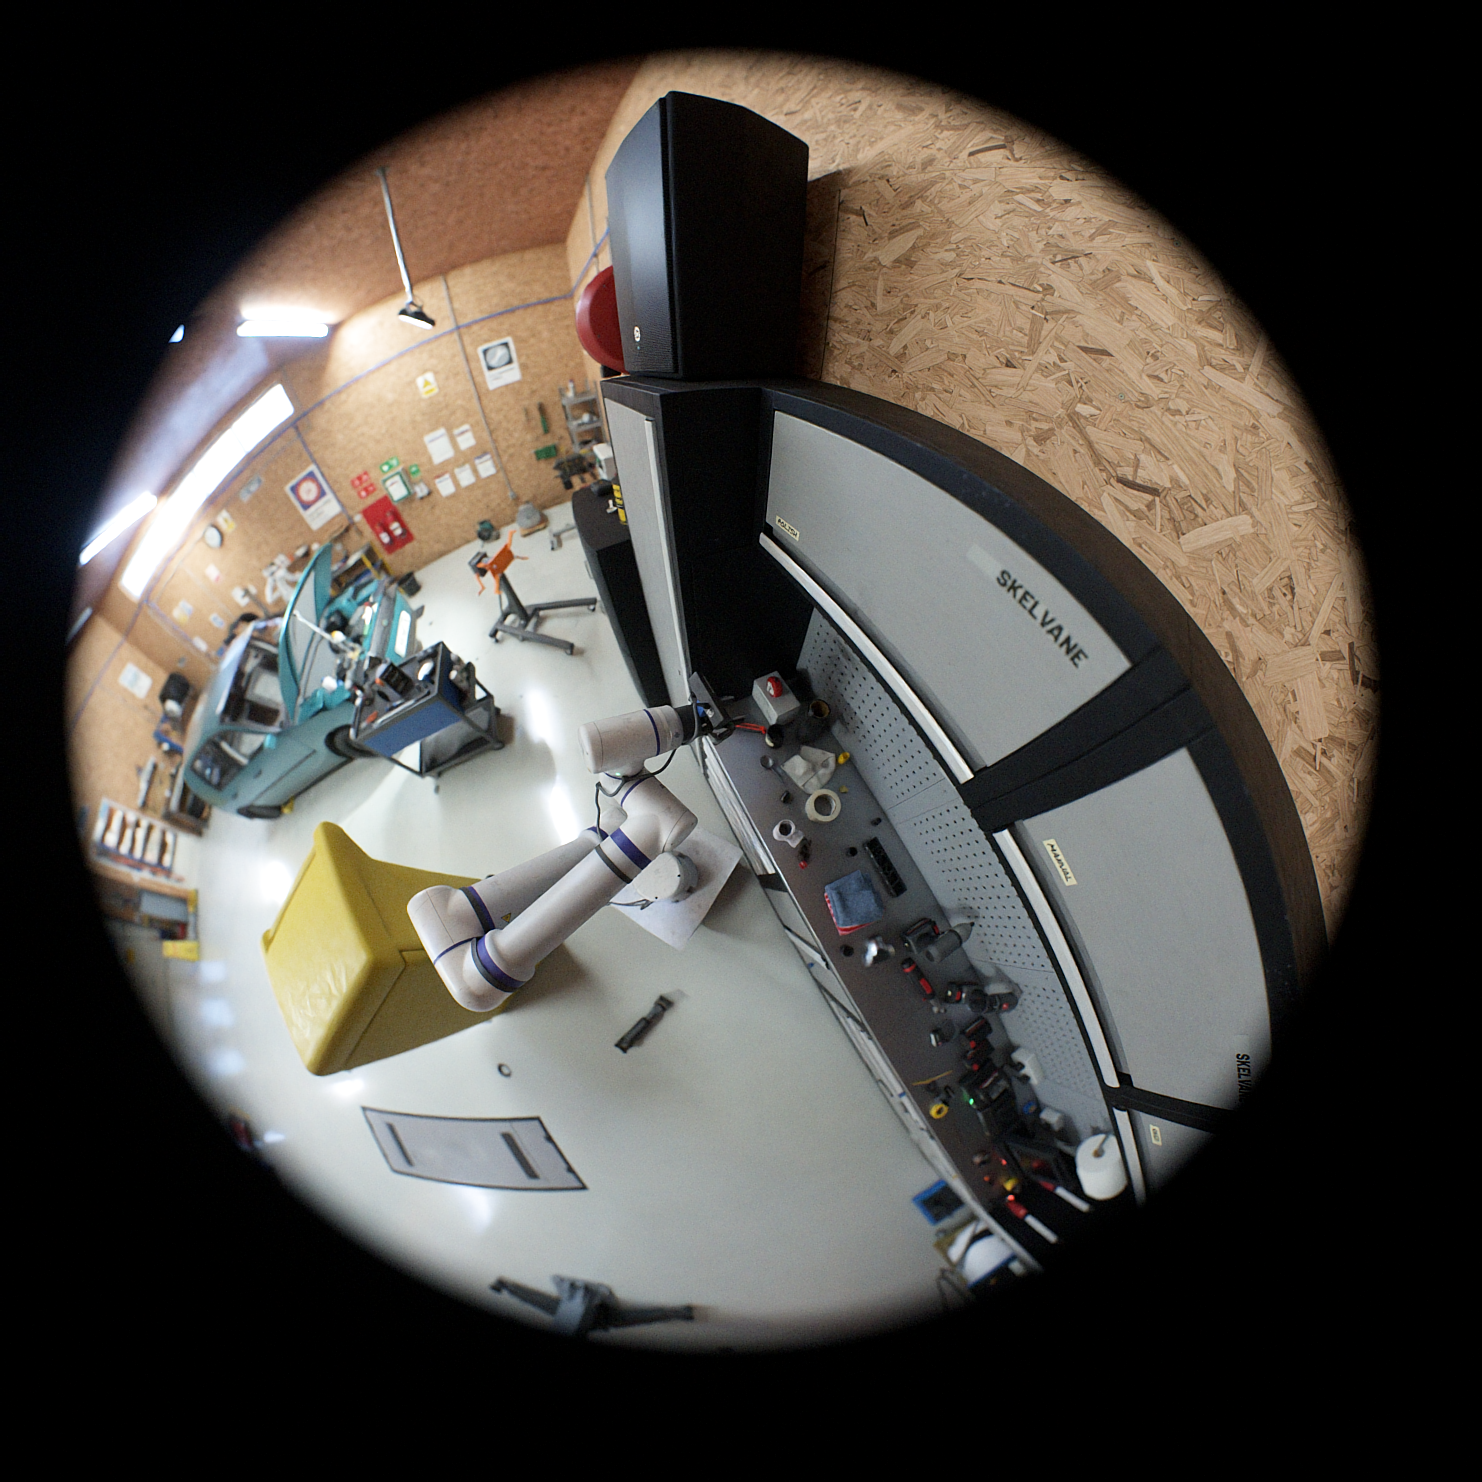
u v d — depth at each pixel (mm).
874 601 446
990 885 634
